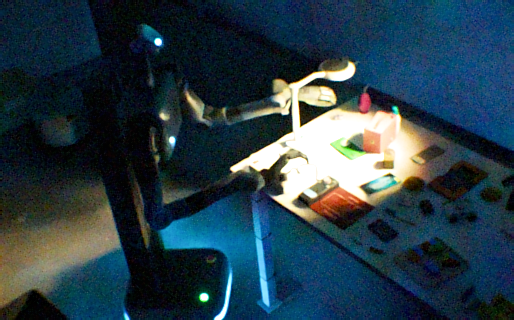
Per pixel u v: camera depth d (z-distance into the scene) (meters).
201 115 2.865
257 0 5.196
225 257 3.191
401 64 4.317
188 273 3.125
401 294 3.250
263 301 3.268
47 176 4.236
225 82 4.978
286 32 5.094
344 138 2.871
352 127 2.950
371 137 2.752
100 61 5.346
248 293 3.332
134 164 2.347
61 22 5.005
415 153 2.766
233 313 3.240
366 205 2.531
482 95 3.931
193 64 5.235
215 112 2.893
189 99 2.790
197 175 4.118
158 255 3.034
